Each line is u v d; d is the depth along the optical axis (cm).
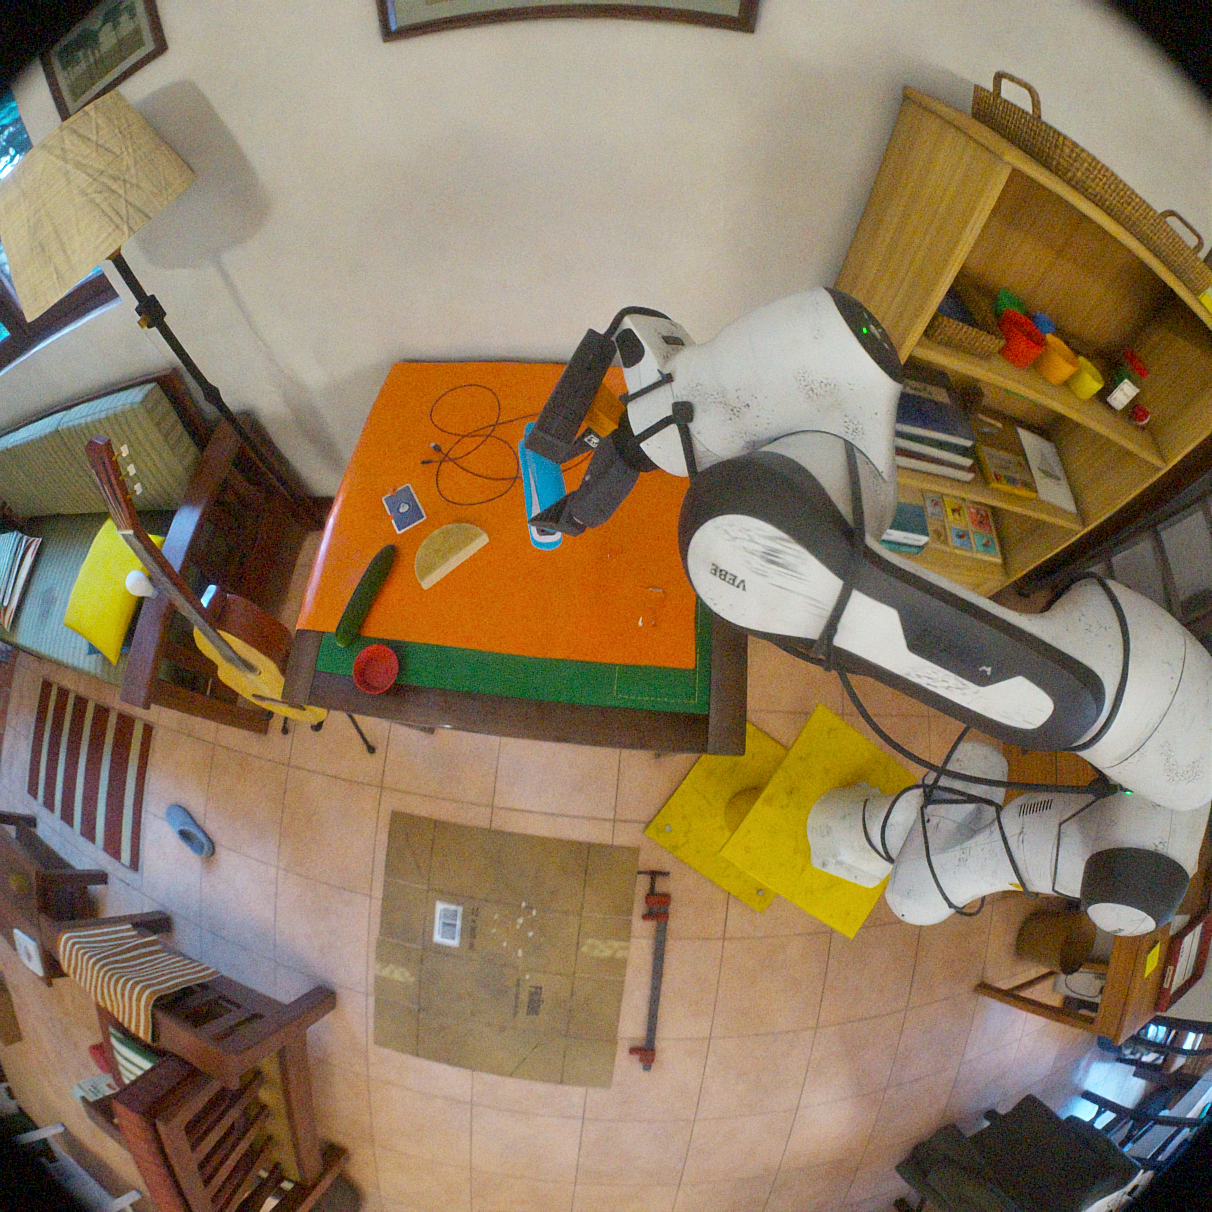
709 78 41.6
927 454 77.1
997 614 18.5
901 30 24.3
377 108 45.0
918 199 41.0
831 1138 91.4
